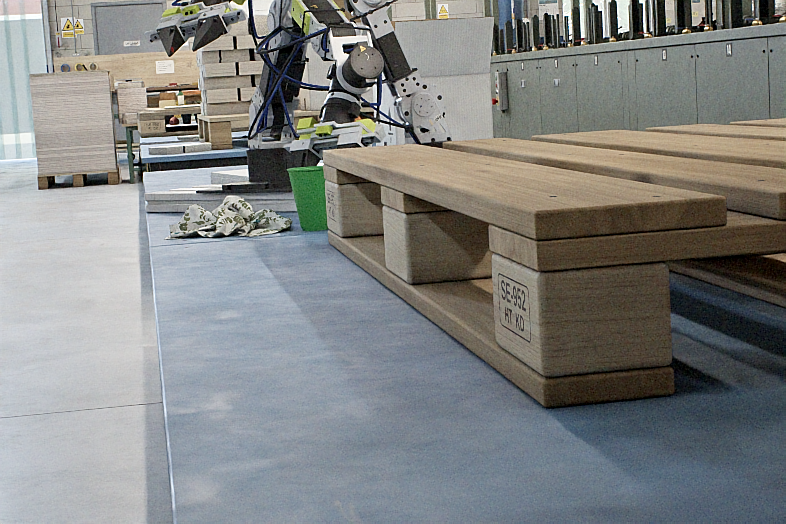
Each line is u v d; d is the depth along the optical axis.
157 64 17.296
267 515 0.825
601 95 6.764
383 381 1.174
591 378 1.046
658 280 1.046
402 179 1.537
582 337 1.041
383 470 0.905
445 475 0.885
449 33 4.235
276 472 0.916
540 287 1.033
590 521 0.778
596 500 0.815
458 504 0.824
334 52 2.481
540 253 1.029
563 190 1.185
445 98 4.326
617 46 6.460
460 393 1.112
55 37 20.180
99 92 13.158
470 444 0.956
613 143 1.870
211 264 2.043
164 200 2.990
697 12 21.764
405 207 1.546
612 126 6.643
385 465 0.917
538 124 7.869
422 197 1.434
